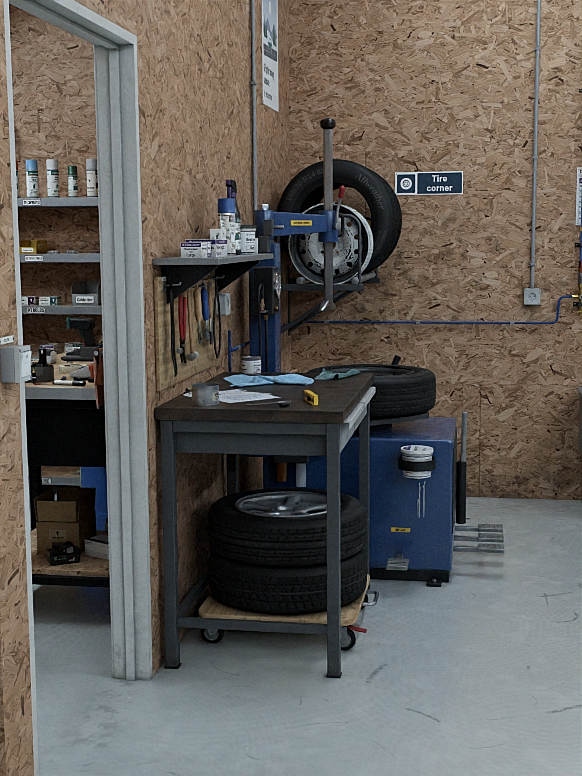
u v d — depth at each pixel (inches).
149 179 142.71
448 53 235.54
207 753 125.62
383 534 186.60
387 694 141.27
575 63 231.69
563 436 241.94
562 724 132.44
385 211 215.51
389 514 185.99
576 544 208.69
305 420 142.67
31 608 107.33
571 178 234.75
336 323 246.83
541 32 231.99
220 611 157.30
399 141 239.52
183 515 161.31
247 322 202.86
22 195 254.81
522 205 237.07
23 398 104.66
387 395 184.77
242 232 169.73
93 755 125.42
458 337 242.86
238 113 193.06
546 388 241.20
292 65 241.14
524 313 239.91
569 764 122.52
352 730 131.12
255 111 202.33
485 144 236.69
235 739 129.02
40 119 251.82
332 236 202.60
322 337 247.75
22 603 105.21
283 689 143.04
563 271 237.45
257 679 146.32
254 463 210.96
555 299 238.47
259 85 210.43
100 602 177.62
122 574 144.98
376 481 185.62
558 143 234.27
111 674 148.43
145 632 145.50
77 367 176.71
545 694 141.02
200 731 131.18
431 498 184.48
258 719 134.27
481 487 246.29
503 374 242.31
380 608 173.67
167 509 147.48
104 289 140.39
